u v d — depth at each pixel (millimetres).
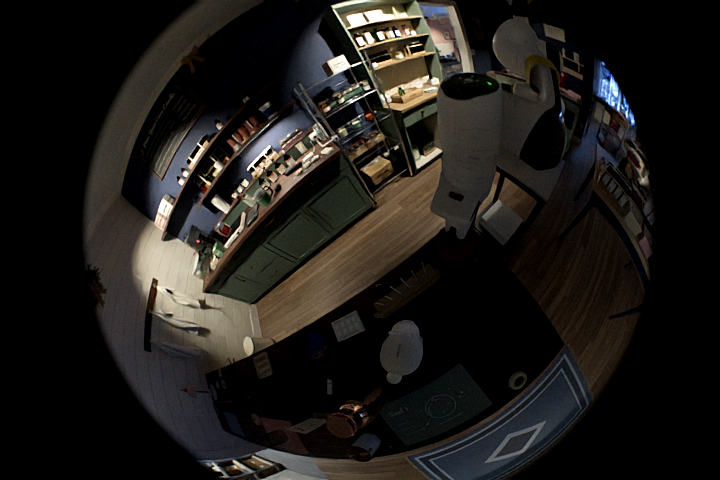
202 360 686
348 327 481
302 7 406
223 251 1260
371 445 192
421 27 788
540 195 440
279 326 1643
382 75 1275
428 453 399
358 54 893
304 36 693
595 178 292
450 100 118
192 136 768
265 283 1783
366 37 790
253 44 530
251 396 424
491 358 276
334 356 453
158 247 815
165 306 632
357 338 463
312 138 1261
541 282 827
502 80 1256
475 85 96
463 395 247
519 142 135
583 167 806
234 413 352
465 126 128
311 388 404
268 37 547
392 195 1924
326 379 413
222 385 423
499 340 287
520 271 974
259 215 1215
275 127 1242
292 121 1289
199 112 668
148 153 441
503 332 292
